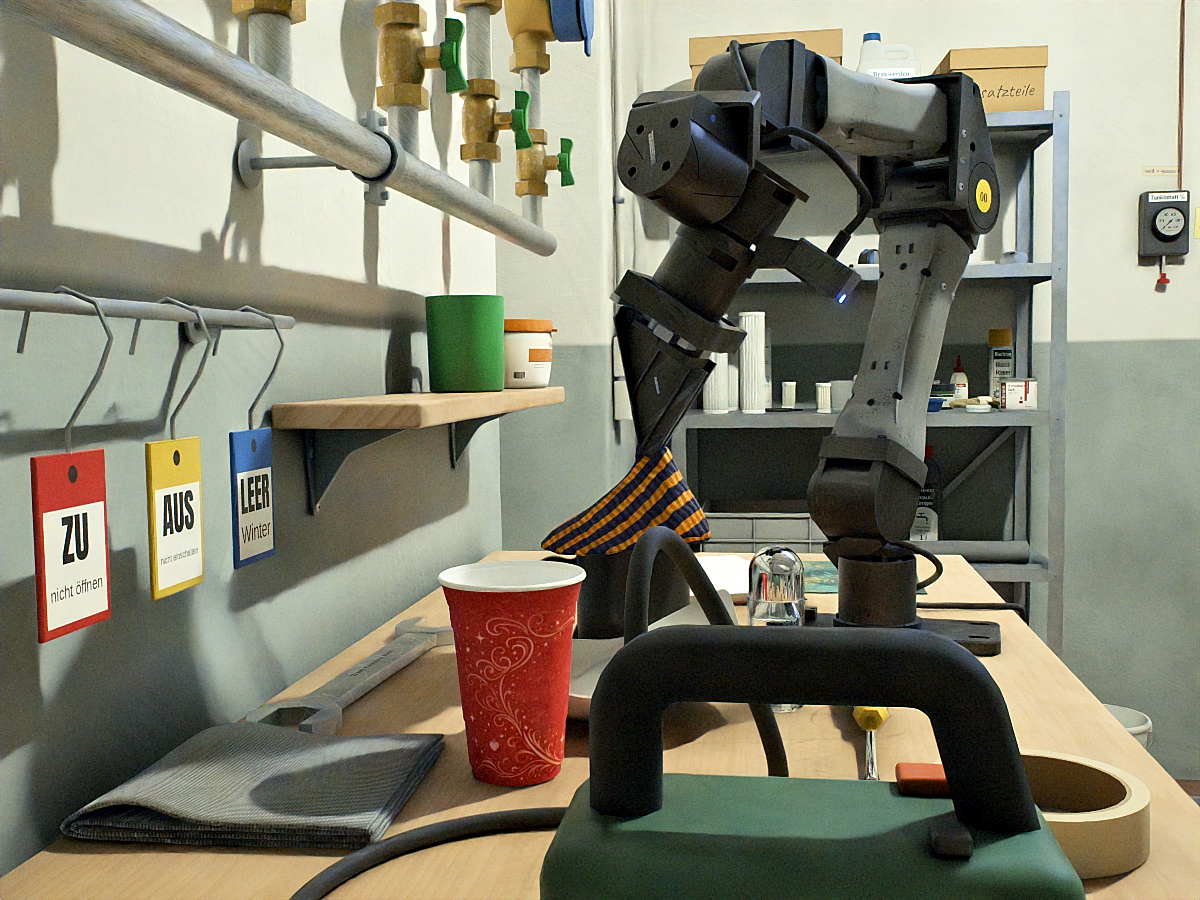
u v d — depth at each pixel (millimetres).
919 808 406
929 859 366
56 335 595
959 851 365
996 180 985
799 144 808
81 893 509
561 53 2483
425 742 666
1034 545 3145
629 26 2912
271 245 847
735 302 3216
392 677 858
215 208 764
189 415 727
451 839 562
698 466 3261
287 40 621
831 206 3163
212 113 761
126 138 659
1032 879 357
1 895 508
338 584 973
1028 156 3068
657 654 398
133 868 534
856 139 875
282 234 865
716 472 3256
